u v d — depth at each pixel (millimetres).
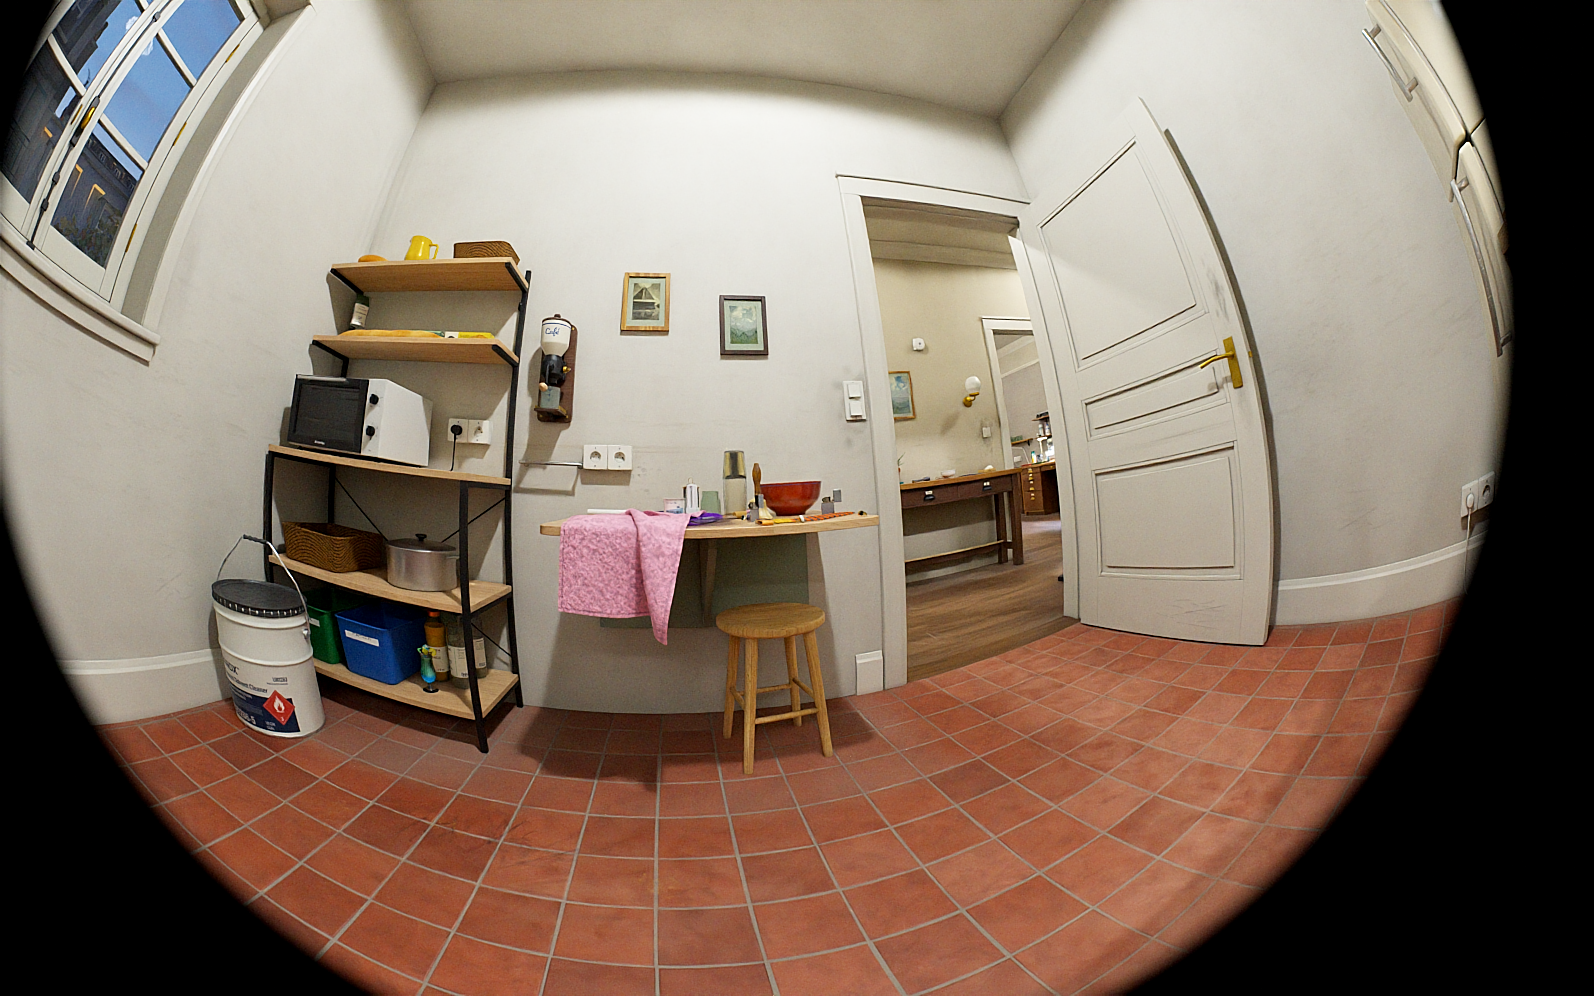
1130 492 1393
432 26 1663
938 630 1931
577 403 1594
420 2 1508
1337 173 549
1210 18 908
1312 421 704
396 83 1634
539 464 1440
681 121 2102
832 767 876
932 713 1098
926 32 1966
